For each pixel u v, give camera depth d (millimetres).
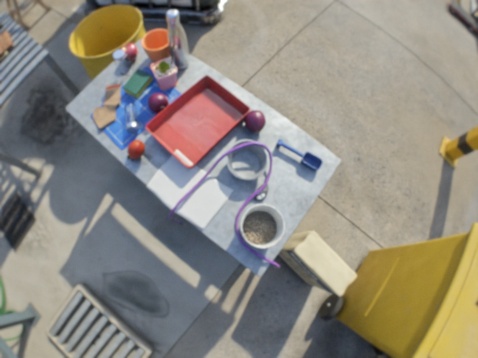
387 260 1104
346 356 1250
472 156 1693
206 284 1314
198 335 1237
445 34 2115
